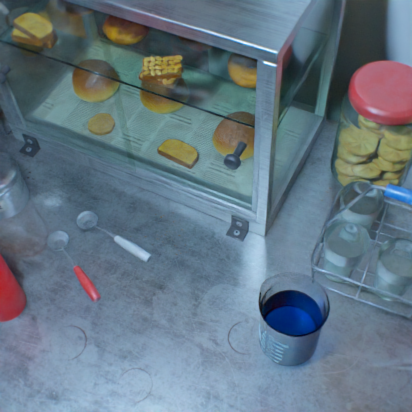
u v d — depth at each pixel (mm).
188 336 817
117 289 862
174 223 923
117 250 900
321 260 877
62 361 804
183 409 762
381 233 893
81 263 889
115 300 853
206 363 795
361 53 1037
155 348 809
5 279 779
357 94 817
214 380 782
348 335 810
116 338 820
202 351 805
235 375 784
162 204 945
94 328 829
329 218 855
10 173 896
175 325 827
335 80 1108
